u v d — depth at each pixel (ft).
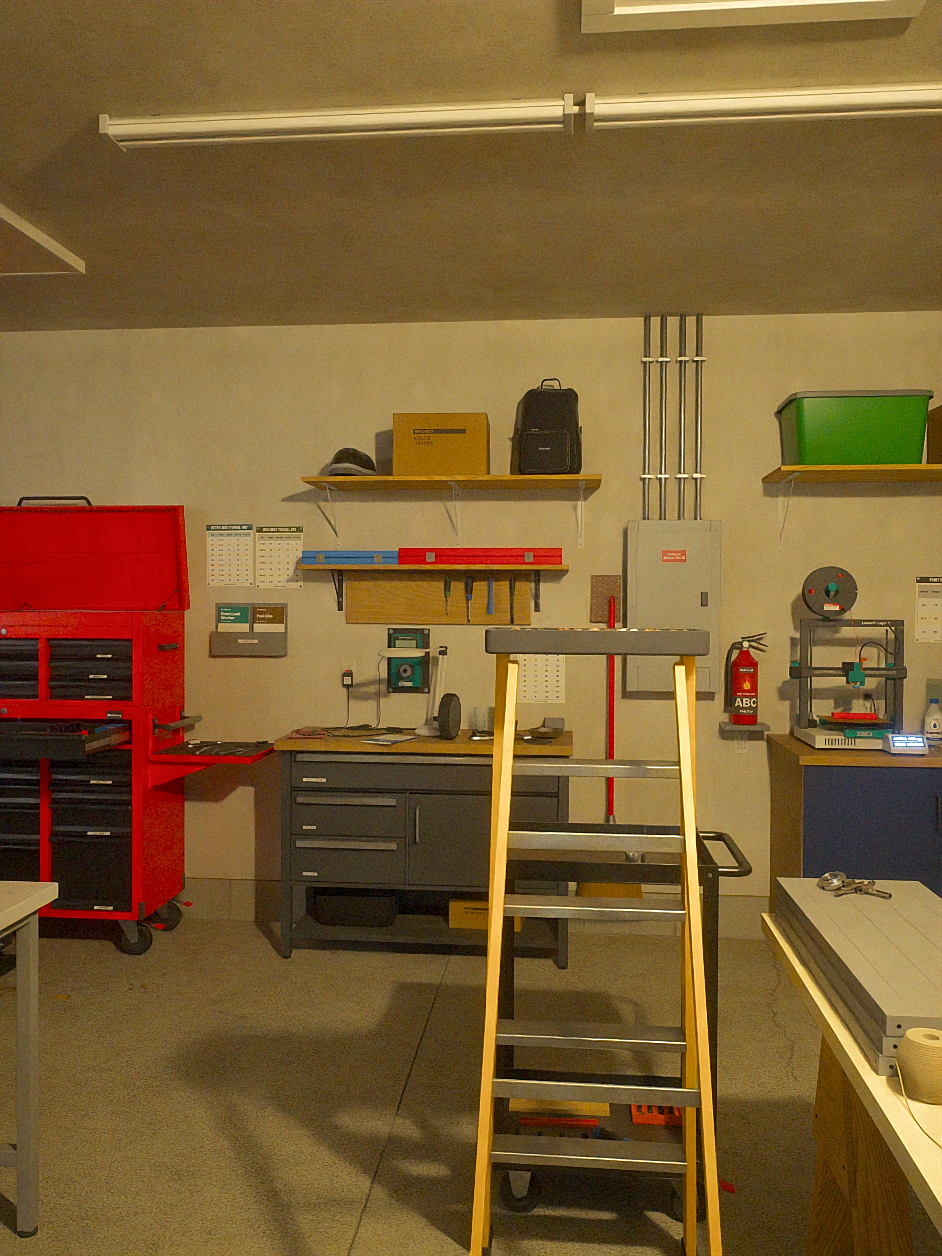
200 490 15.479
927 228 11.243
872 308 14.283
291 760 13.893
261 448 15.376
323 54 7.734
